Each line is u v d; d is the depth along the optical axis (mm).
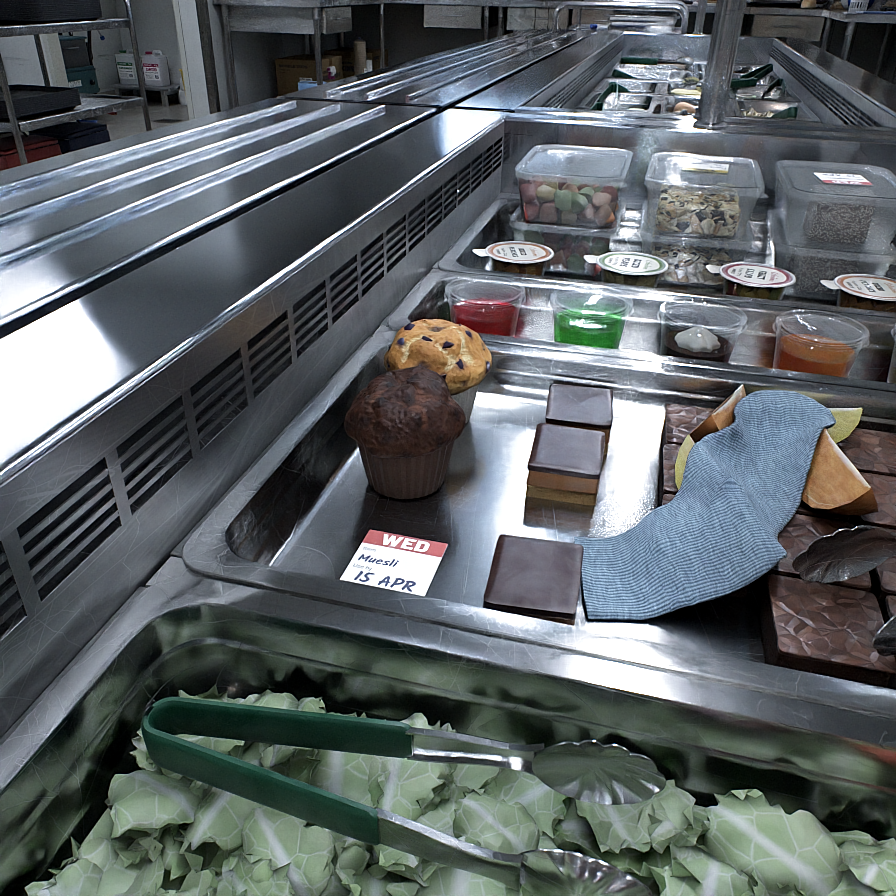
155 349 383
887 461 518
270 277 478
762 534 408
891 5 4975
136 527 373
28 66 5134
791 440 506
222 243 535
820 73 1806
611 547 463
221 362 426
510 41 2375
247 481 458
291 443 497
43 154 3297
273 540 461
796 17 5067
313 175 755
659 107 1634
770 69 2527
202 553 401
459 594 432
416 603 372
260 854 295
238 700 378
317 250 532
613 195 884
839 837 318
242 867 294
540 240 929
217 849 311
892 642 351
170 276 475
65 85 5208
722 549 414
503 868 266
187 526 419
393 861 296
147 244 530
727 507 424
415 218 808
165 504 395
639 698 328
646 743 336
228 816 309
